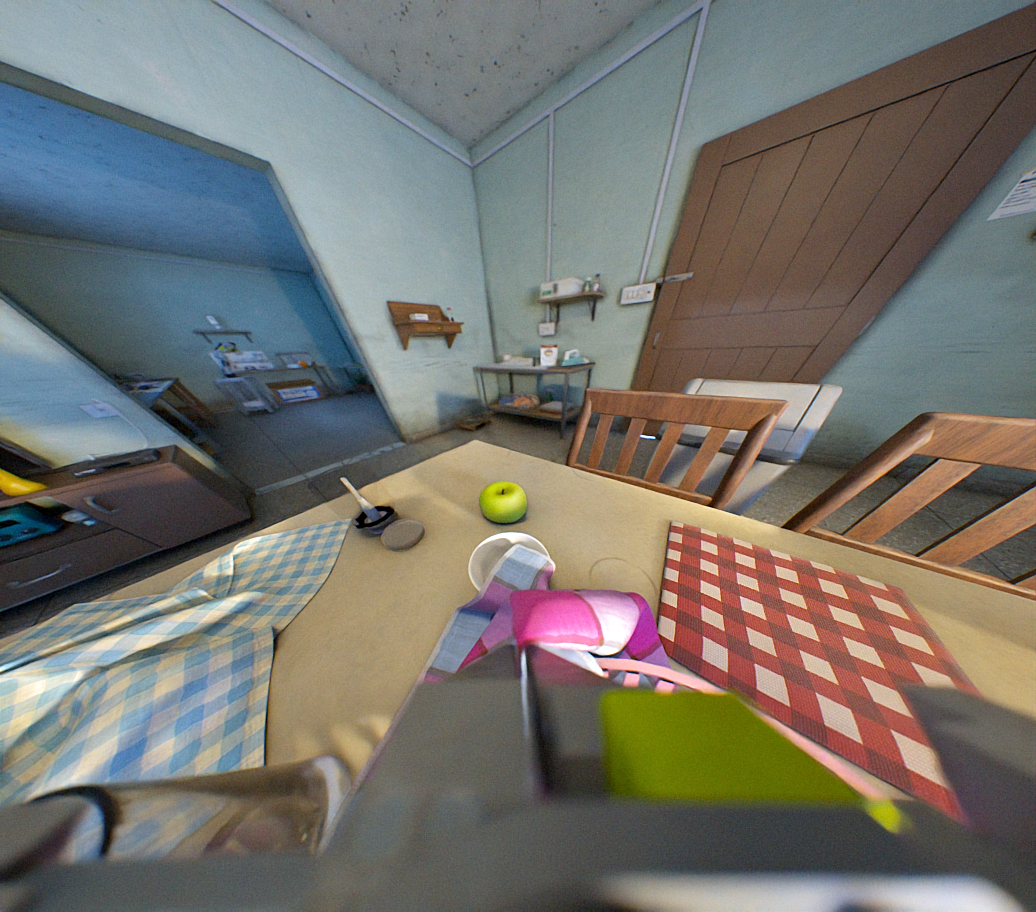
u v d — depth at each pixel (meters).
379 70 1.157
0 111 1.257
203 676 0.156
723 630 0.177
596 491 0.357
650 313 1.567
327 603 0.216
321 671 0.170
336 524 0.313
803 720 0.135
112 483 0.851
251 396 3.623
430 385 2.107
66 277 2.600
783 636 0.172
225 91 0.919
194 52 0.851
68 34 0.709
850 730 0.130
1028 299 0.878
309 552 0.271
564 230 1.585
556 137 1.359
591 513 0.312
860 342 1.148
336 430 2.628
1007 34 0.679
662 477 0.885
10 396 0.835
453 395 2.348
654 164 1.208
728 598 0.199
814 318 1.163
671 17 0.969
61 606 0.849
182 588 0.230
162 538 0.993
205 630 0.190
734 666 0.157
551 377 2.315
